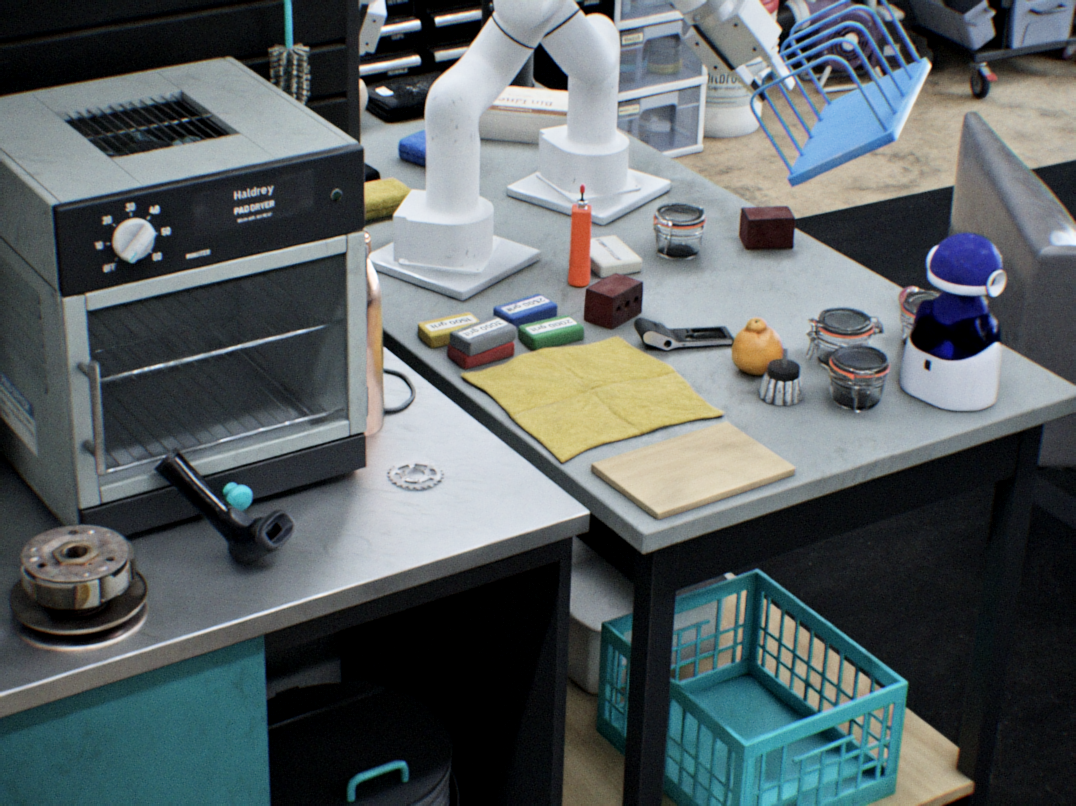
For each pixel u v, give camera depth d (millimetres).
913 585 4296
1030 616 4212
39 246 2500
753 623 3586
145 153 2569
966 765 3410
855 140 3138
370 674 3388
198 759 2588
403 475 2810
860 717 3544
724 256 3482
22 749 2445
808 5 6579
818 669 3658
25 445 2721
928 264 3051
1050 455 4095
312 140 2618
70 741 2476
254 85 2775
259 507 2740
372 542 2676
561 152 3616
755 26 3092
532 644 2919
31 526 2687
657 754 2980
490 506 2757
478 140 3326
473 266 3374
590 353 3166
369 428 2902
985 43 6717
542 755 2969
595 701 3563
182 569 2612
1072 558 4399
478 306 3301
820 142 3223
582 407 3023
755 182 6066
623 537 2793
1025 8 6623
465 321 3205
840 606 4225
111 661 2448
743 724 3506
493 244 3447
